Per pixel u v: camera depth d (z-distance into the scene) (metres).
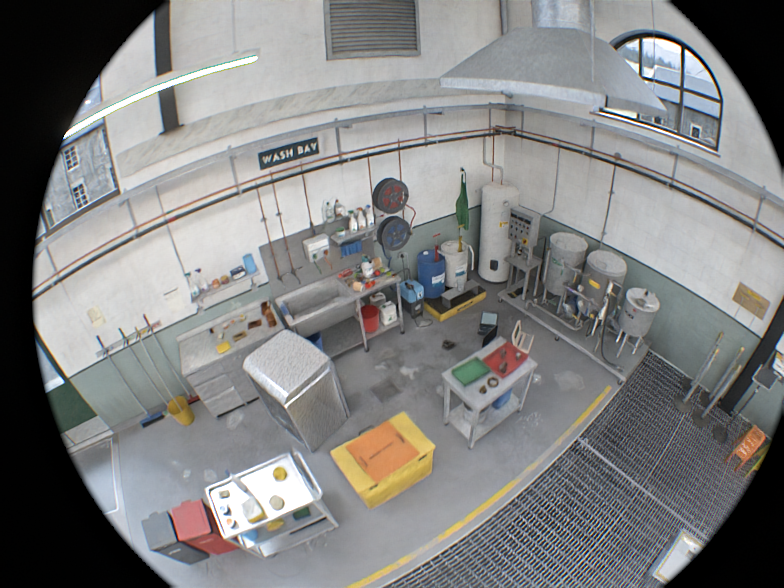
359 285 3.961
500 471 2.997
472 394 2.874
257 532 2.032
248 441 3.294
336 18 2.682
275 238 3.635
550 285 4.503
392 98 3.581
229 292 3.554
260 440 3.320
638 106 1.290
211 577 1.867
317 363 3.004
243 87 2.598
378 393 4.080
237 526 1.789
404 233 4.457
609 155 3.455
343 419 3.492
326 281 4.210
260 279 3.741
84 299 2.333
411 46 3.336
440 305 5.167
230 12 2.042
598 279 3.762
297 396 2.804
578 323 4.184
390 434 2.791
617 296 3.644
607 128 3.204
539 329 4.640
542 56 1.350
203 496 2.628
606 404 3.492
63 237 1.933
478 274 5.818
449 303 4.835
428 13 3.212
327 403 3.180
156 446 3.030
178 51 1.961
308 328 3.775
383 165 4.026
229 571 1.980
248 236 3.419
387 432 2.809
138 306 2.852
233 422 3.491
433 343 4.542
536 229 4.273
